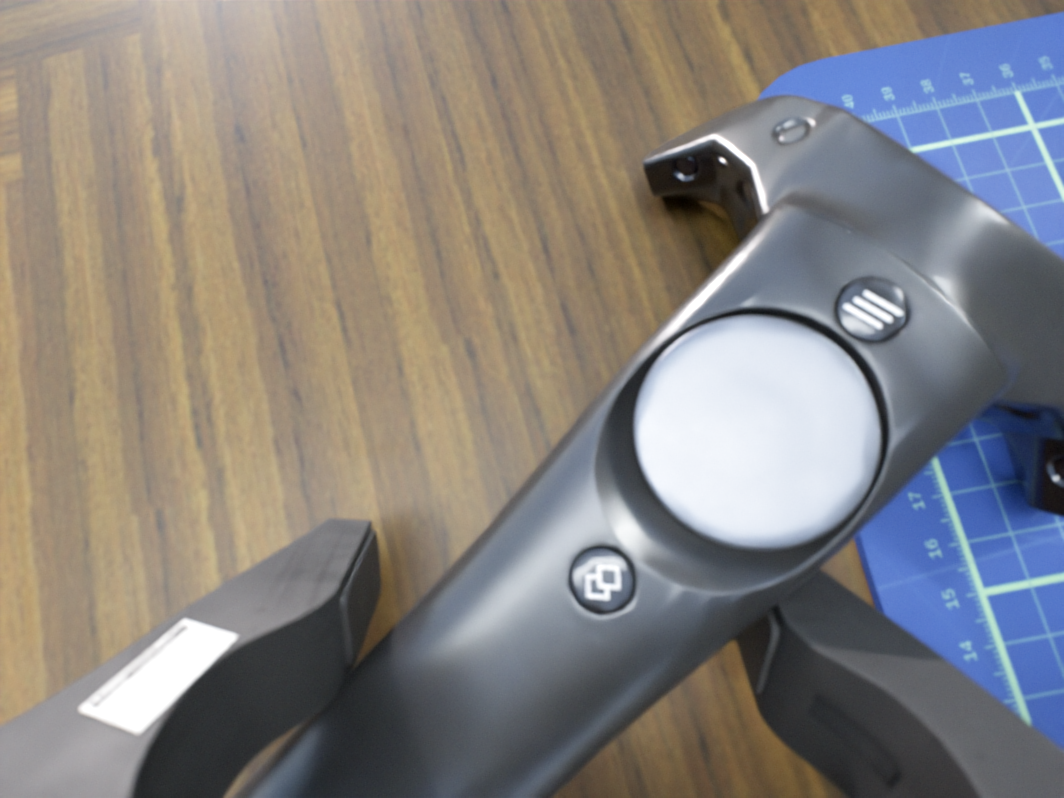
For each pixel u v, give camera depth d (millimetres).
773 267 95
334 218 152
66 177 159
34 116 164
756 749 119
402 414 139
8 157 161
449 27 164
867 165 101
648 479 93
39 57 168
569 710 92
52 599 133
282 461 138
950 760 73
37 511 138
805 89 151
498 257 147
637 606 92
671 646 91
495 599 97
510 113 157
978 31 152
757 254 97
